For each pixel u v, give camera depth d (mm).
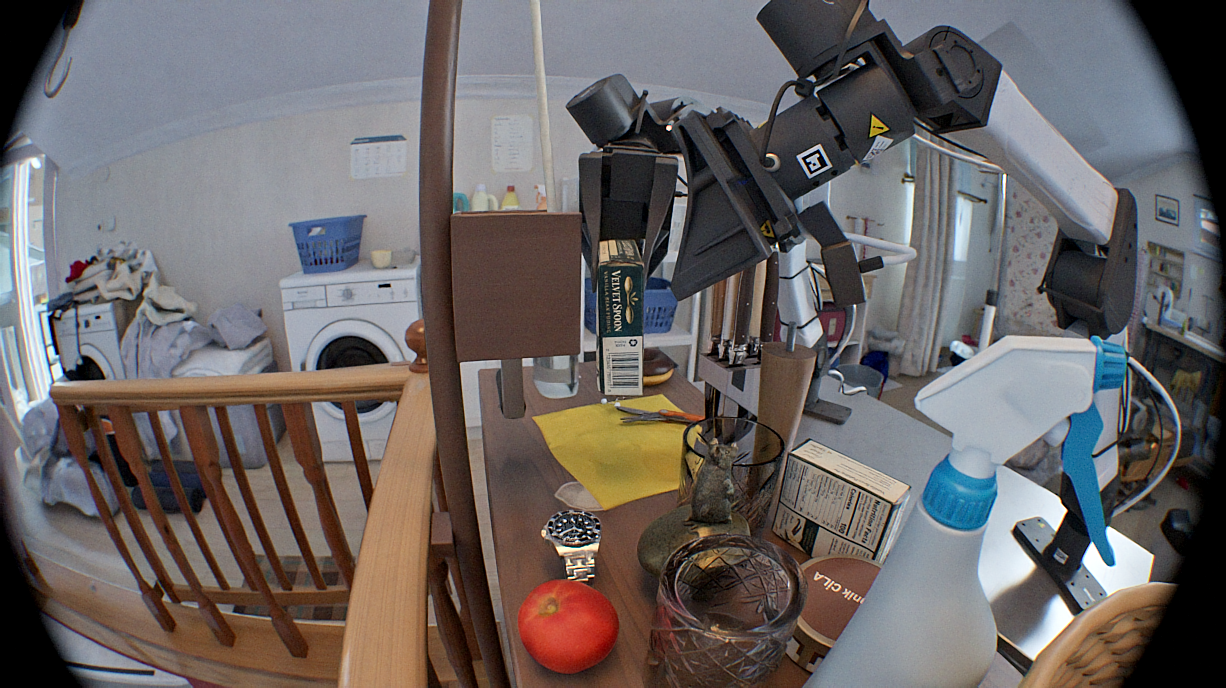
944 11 1317
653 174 410
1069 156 200
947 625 117
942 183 2642
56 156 1058
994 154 237
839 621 234
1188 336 1005
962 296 3307
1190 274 1515
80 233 1449
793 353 374
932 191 2624
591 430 580
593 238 410
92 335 1237
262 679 784
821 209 280
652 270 437
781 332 786
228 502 725
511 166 2229
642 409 641
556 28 1689
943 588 123
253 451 1669
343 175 2002
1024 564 346
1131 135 1567
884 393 2748
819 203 279
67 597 533
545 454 522
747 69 2031
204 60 1216
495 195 2251
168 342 1405
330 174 1980
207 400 647
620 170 411
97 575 731
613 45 1839
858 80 228
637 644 271
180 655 685
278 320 2092
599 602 248
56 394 486
